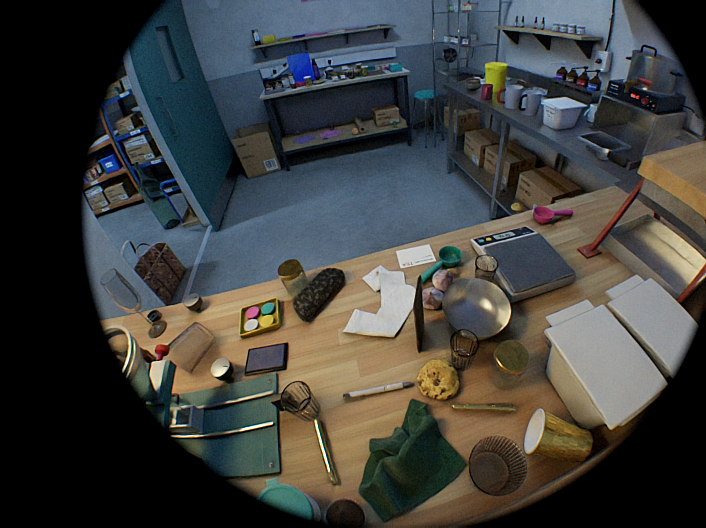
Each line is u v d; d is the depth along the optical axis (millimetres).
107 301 1074
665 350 392
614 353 410
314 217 2509
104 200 2819
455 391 506
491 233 862
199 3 2432
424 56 3470
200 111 2542
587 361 408
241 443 448
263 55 2942
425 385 510
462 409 483
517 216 915
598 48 1580
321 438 455
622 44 1411
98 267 1068
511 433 447
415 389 527
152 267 1702
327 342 621
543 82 2115
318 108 3469
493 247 750
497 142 2427
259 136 3013
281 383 550
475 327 619
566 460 373
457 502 370
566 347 432
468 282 662
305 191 2882
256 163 3165
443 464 417
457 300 664
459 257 774
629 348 411
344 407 508
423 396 515
